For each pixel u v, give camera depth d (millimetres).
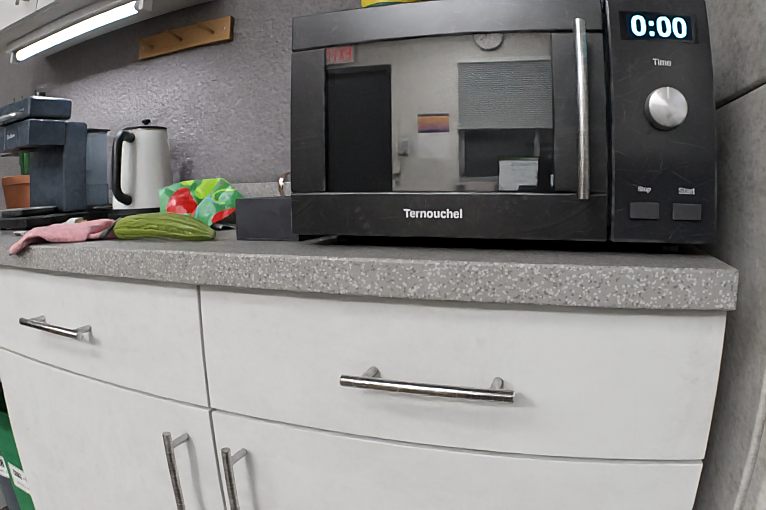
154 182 1123
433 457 549
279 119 1190
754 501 399
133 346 657
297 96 596
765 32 411
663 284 443
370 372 538
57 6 1022
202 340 622
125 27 1306
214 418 628
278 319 583
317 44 583
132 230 708
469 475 540
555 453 511
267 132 1202
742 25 478
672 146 489
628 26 486
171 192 966
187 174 1280
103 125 1357
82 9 1071
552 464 513
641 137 497
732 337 555
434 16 542
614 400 489
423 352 539
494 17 525
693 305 436
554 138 523
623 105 499
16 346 760
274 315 584
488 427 528
